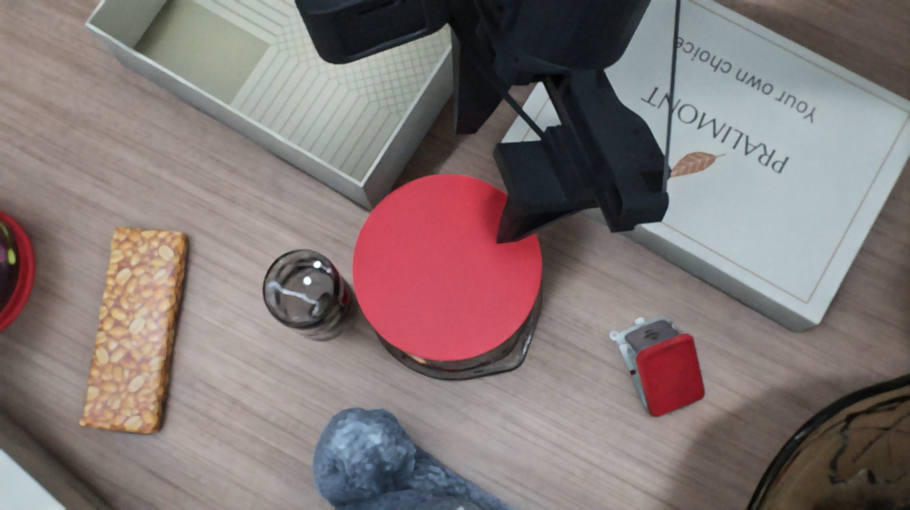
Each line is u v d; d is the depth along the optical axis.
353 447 0.486
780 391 0.544
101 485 0.555
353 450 0.486
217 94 0.600
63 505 0.470
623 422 0.545
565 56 0.334
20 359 0.574
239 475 0.551
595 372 0.552
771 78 0.546
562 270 0.567
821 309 0.516
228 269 0.579
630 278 0.563
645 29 0.557
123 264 0.567
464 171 0.584
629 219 0.318
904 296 0.552
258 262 0.579
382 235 0.453
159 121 0.602
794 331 0.549
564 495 0.538
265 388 0.561
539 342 0.558
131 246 0.570
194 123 0.601
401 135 0.542
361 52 0.310
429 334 0.442
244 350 0.567
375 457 0.490
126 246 0.570
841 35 0.589
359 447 0.487
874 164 0.532
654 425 0.544
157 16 0.614
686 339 0.514
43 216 0.593
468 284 0.446
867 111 0.539
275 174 0.590
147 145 0.599
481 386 0.554
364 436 0.489
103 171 0.597
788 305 0.518
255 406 0.560
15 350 0.575
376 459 0.490
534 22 0.327
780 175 0.534
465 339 0.440
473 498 0.520
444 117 0.592
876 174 0.531
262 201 0.587
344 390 0.559
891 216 0.562
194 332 0.571
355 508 0.501
